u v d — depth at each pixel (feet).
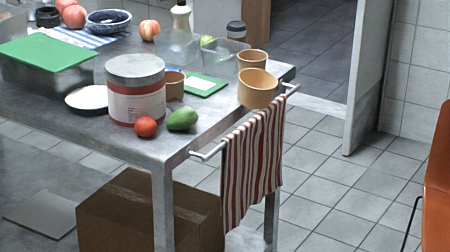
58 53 6.845
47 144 11.968
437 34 11.176
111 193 8.017
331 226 10.016
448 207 7.783
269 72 6.794
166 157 5.850
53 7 8.464
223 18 13.011
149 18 14.234
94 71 7.324
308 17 17.338
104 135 6.165
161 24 14.128
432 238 7.214
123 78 6.029
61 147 11.884
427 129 11.918
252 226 10.005
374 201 10.556
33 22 8.534
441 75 11.409
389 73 11.879
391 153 11.759
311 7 17.963
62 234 8.508
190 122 6.158
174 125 6.169
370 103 11.794
